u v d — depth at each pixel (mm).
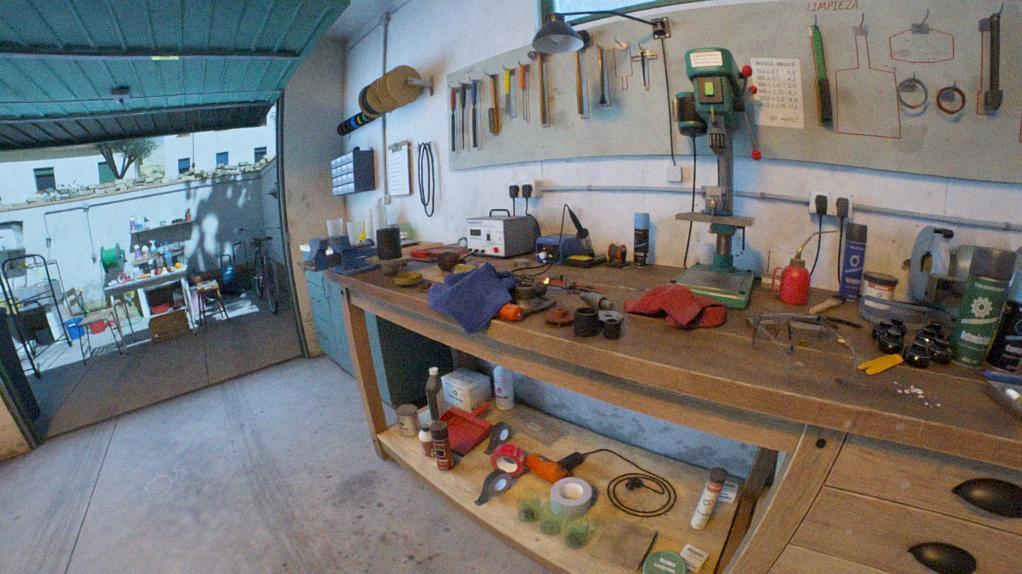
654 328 606
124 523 734
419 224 1967
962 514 196
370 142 2178
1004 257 225
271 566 801
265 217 5049
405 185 1943
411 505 1215
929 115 436
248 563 783
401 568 910
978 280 262
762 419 423
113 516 741
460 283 739
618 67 1017
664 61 902
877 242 631
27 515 576
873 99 529
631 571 748
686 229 1046
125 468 1002
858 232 607
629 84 1012
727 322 605
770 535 407
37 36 477
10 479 675
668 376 471
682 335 566
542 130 1280
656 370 483
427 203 1802
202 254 4383
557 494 1012
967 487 193
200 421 1538
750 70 553
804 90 657
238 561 777
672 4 882
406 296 881
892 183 567
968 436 183
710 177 952
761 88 740
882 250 624
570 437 1411
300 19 1121
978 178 386
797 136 714
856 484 309
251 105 1892
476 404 1644
